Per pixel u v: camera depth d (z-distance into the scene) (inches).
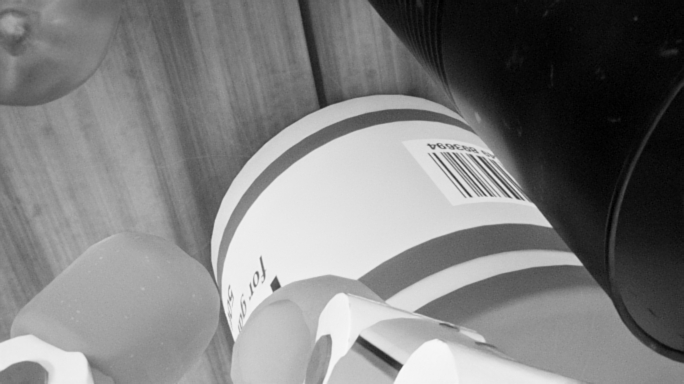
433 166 15.18
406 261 13.73
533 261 13.59
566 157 8.70
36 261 16.50
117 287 5.77
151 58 15.28
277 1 15.45
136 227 16.77
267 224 15.60
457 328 4.56
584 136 8.44
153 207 16.67
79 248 16.63
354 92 16.77
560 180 8.88
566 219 9.05
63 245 16.51
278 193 15.76
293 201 15.45
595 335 13.68
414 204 14.50
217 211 17.12
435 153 15.49
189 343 5.93
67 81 12.60
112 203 16.39
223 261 16.55
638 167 11.98
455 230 14.00
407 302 13.27
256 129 16.52
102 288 5.76
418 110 16.58
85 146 15.70
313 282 5.42
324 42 16.11
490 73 9.64
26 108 15.07
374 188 14.91
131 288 5.78
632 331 9.00
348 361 4.58
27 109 15.08
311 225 14.94
